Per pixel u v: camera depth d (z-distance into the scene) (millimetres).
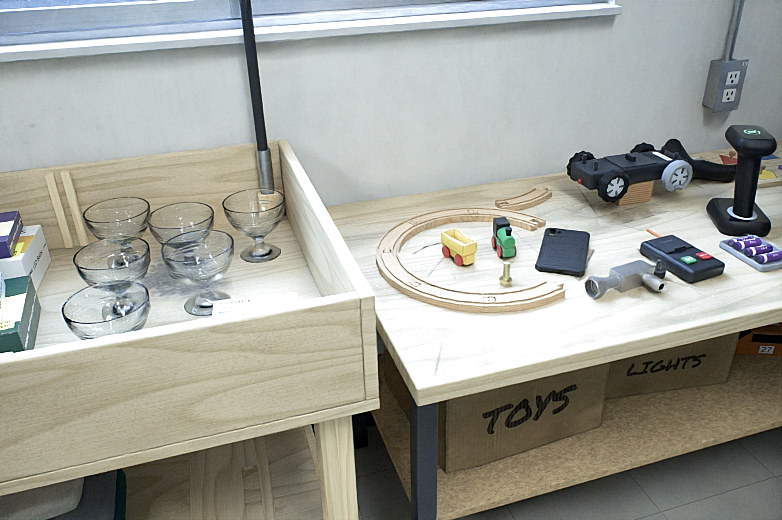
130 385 710
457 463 1188
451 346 918
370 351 788
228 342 723
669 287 1043
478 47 1315
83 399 700
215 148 1217
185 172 1210
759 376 1423
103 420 719
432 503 1082
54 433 708
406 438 1281
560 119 1448
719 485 1481
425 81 1313
